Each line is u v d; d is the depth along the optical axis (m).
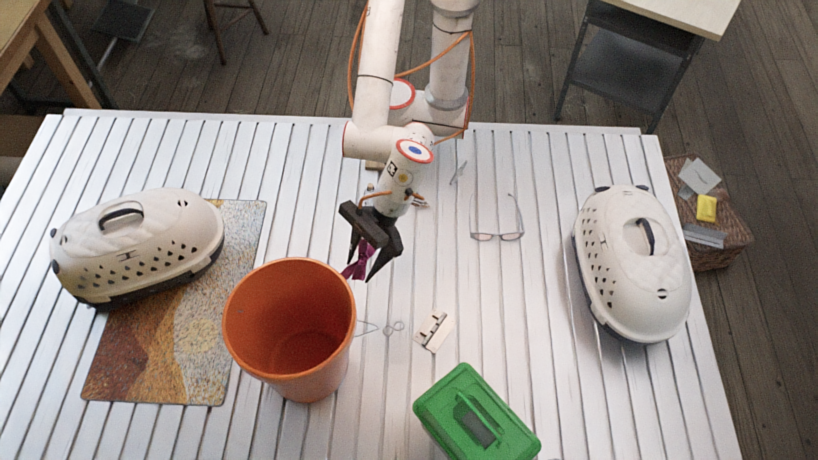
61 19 2.532
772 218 2.686
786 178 2.819
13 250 1.529
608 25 2.477
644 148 1.723
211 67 3.270
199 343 1.380
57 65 2.477
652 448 1.247
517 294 1.453
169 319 1.415
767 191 2.775
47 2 2.327
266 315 1.284
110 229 1.322
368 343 1.381
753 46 3.362
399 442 1.255
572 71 2.749
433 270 1.493
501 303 1.453
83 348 1.384
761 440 2.135
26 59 3.226
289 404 1.301
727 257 2.470
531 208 1.601
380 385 1.325
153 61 3.299
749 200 2.746
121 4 3.390
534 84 3.189
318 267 1.196
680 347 1.375
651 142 1.735
